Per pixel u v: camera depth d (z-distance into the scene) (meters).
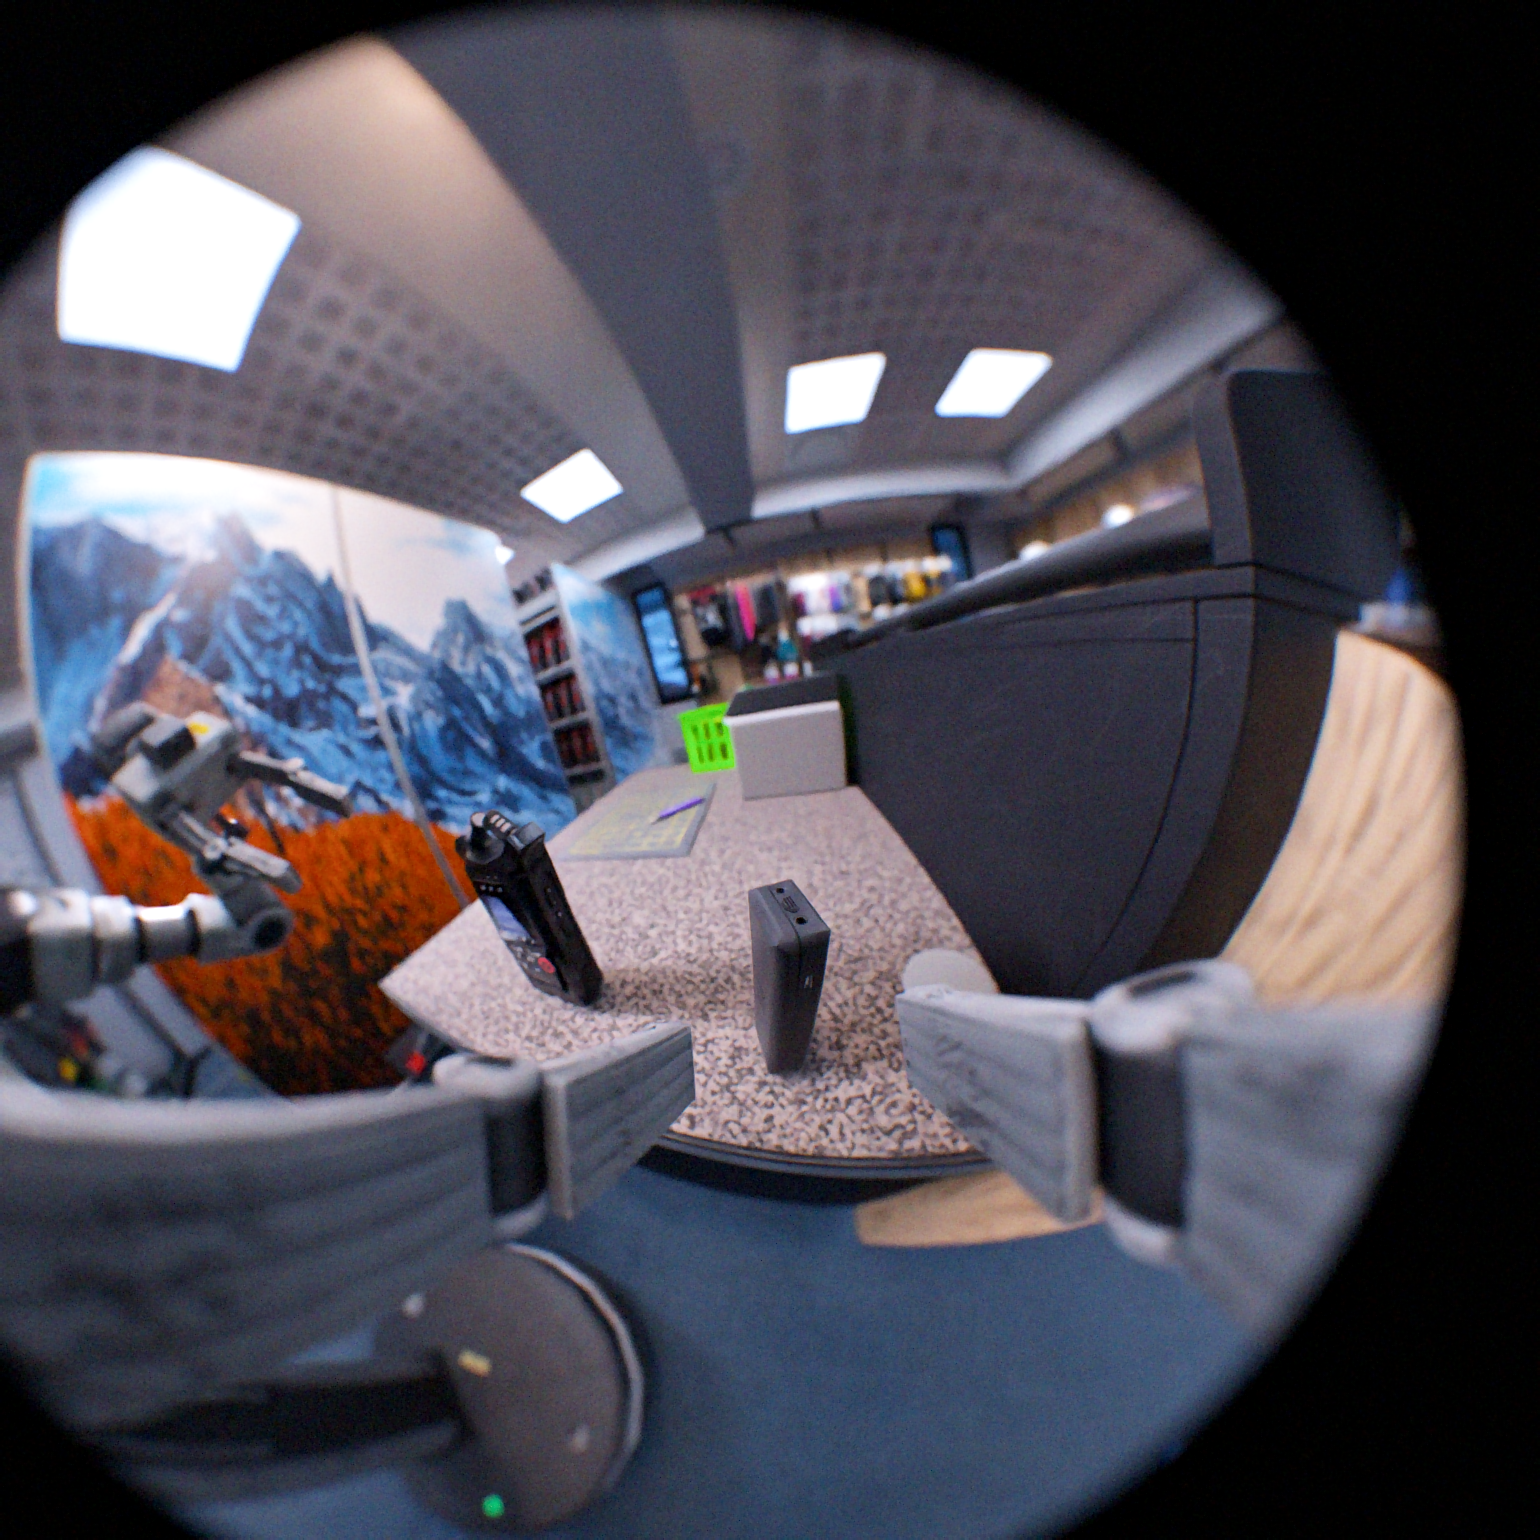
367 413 0.478
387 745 0.943
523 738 1.629
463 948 0.307
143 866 0.250
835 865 0.270
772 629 2.847
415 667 1.035
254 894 0.244
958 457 0.866
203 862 0.173
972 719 0.127
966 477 0.931
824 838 0.320
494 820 0.166
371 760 0.886
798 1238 0.302
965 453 0.800
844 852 0.284
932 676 0.162
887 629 0.350
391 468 0.844
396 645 0.947
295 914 0.615
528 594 2.237
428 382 0.471
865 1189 0.187
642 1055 0.054
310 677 0.666
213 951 0.186
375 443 0.648
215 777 0.124
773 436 1.166
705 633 2.812
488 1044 0.183
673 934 0.256
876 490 1.381
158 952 0.116
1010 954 0.097
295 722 0.638
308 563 0.571
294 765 0.159
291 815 0.634
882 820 0.311
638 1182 0.522
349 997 0.710
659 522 2.216
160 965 0.249
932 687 0.166
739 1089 0.123
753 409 0.938
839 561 2.224
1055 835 0.071
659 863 0.381
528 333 0.390
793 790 0.453
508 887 0.166
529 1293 0.195
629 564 2.512
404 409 0.550
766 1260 0.279
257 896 0.249
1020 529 1.040
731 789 0.568
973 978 0.111
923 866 0.218
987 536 1.357
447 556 1.110
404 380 0.414
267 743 0.564
